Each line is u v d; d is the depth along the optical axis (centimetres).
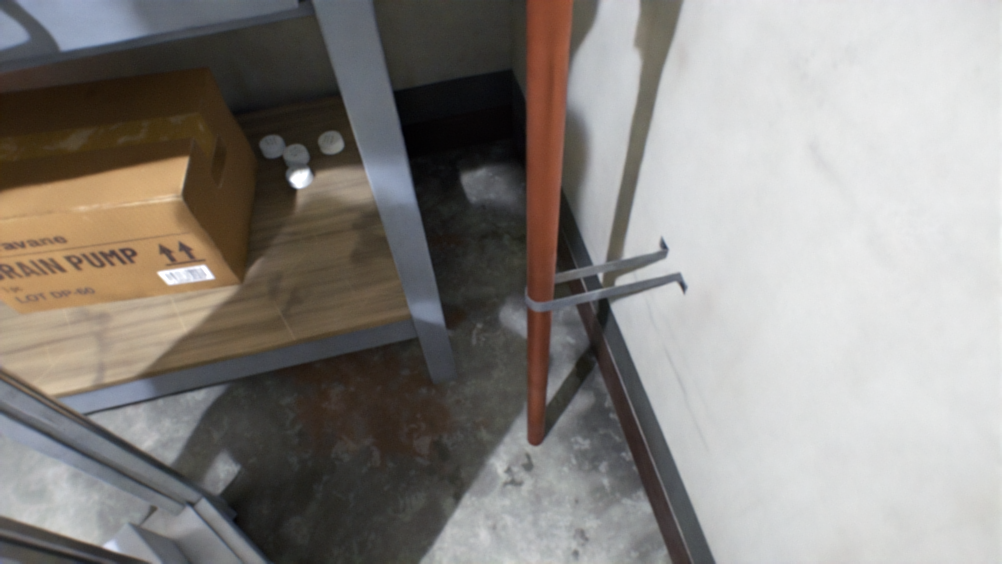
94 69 104.8
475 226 125.6
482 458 98.6
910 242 31.7
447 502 95.1
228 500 97.4
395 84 120.9
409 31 112.2
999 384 28.4
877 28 30.8
